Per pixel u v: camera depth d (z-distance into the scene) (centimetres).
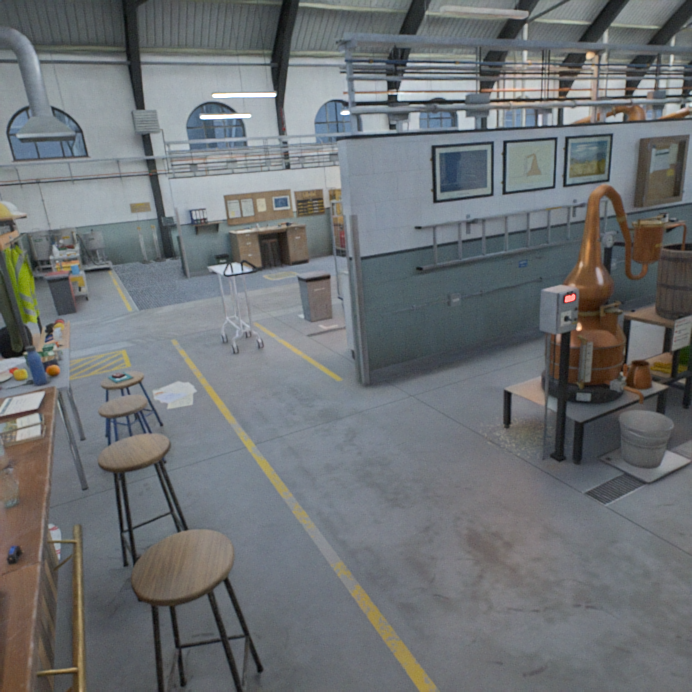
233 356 571.3
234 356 571.0
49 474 170.0
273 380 490.9
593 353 313.9
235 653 206.9
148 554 166.5
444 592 227.4
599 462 313.2
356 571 244.0
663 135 560.9
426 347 481.7
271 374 506.8
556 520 266.3
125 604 236.8
